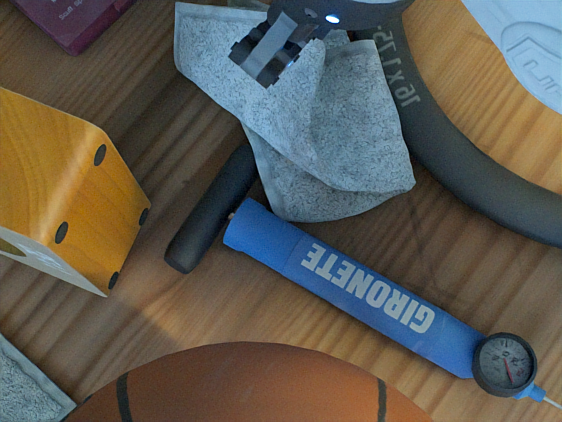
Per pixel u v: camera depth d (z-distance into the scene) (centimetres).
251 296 60.3
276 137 59.4
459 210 61.4
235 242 58.7
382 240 61.0
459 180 59.4
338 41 62.2
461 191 59.4
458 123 62.9
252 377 37.3
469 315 59.5
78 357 59.7
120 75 64.7
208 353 39.9
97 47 65.3
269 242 58.1
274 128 59.1
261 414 35.3
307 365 39.0
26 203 46.7
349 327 59.6
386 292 57.1
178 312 60.2
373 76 59.9
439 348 56.3
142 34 65.4
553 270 60.1
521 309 59.5
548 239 58.5
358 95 60.2
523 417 57.8
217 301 60.3
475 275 60.2
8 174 47.1
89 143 47.8
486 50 64.3
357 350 59.2
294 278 58.4
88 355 59.7
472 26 64.8
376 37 62.0
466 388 58.4
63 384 59.3
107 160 50.2
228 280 60.7
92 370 59.4
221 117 63.6
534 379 58.4
